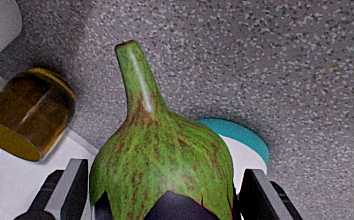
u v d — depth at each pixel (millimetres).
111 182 118
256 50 233
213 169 121
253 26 218
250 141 300
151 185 113
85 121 414
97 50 295
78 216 123
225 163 127
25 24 301
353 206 352
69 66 330
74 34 288
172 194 114
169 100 317
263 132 305
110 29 268
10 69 376
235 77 261
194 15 228
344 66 218
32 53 335
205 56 255
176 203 114
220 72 263
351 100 239
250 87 264
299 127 282
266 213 115
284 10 202
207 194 118
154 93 133
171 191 114
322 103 251
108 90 340
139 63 130
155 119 130
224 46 240
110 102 357
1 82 403
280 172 349
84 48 299
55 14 276
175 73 283
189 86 290
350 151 284
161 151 118
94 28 273
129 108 134
